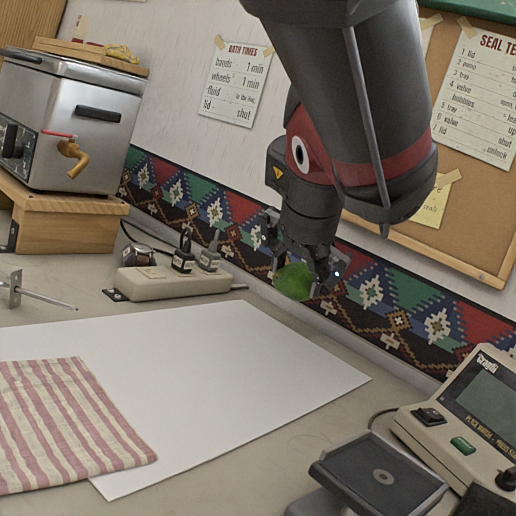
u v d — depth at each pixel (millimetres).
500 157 608
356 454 374
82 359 494
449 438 490
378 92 279
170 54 1012
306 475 432
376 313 738
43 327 524
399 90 284
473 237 637
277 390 566
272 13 239
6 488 291
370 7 228
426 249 673
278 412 520
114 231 814
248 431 470
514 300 611
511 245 599
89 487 334
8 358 445
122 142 764
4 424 355
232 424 473
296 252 673
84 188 744
